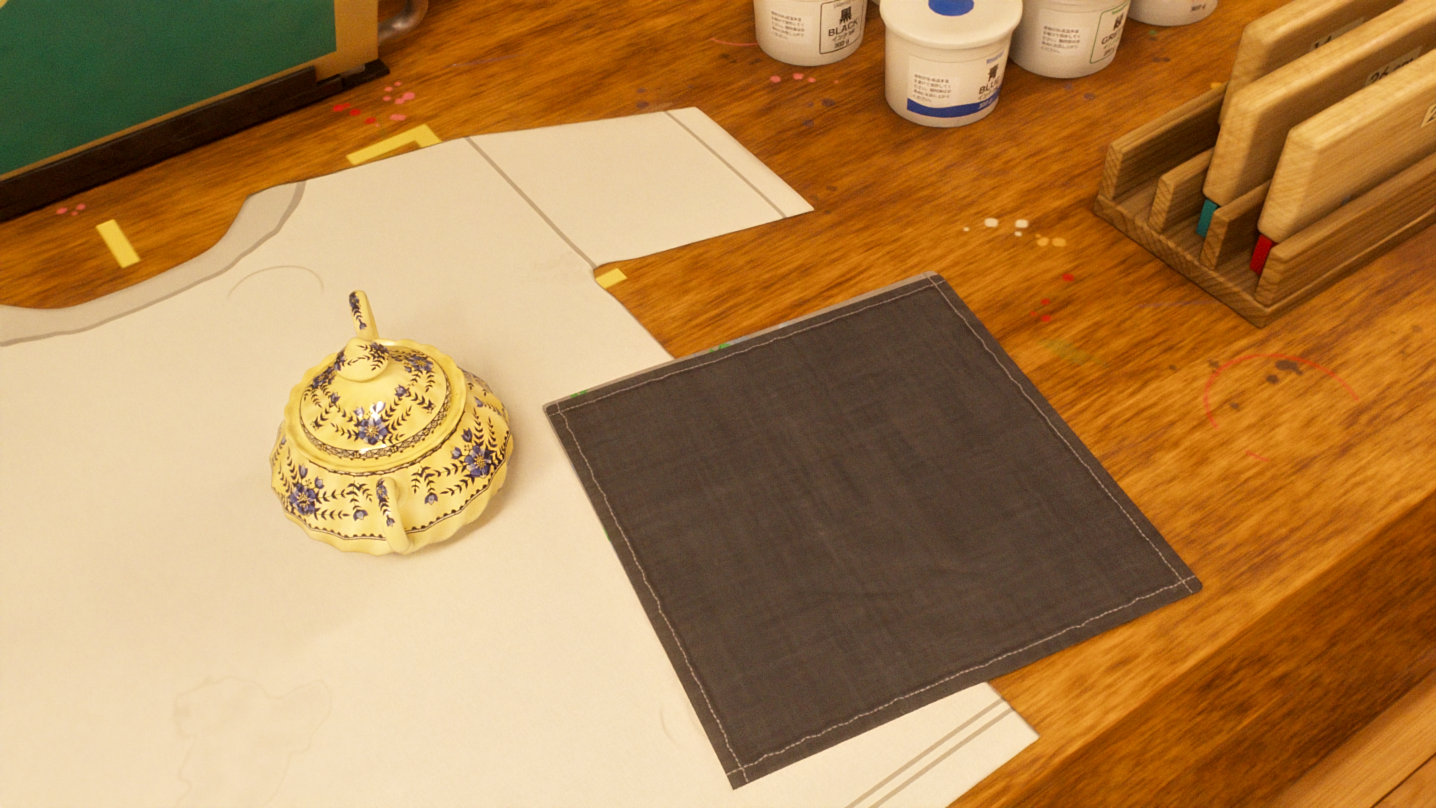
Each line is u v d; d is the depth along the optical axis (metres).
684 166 0.965
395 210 0.941
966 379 0.823
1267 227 0.831
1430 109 0.831
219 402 0.826
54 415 0.822
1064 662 0.696
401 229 0.928
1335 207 0.840
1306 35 0.865
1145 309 0.862
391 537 0.657
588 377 0.832
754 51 1.061
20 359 0.854
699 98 1.022
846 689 0.682
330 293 0.887
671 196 0.944
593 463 0.784
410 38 1.083
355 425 0.684
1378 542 0.763
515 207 0.940
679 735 0.671
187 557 0.751
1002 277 0.885
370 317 0.769
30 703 0.694
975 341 0.844
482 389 0.741
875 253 0.904
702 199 0.941
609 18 1.096
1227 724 1.064
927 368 0.830
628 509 0.761
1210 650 0.700
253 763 0.668
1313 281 0.850
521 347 0.851
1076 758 0.672
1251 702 1.076
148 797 0.658
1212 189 0.853
